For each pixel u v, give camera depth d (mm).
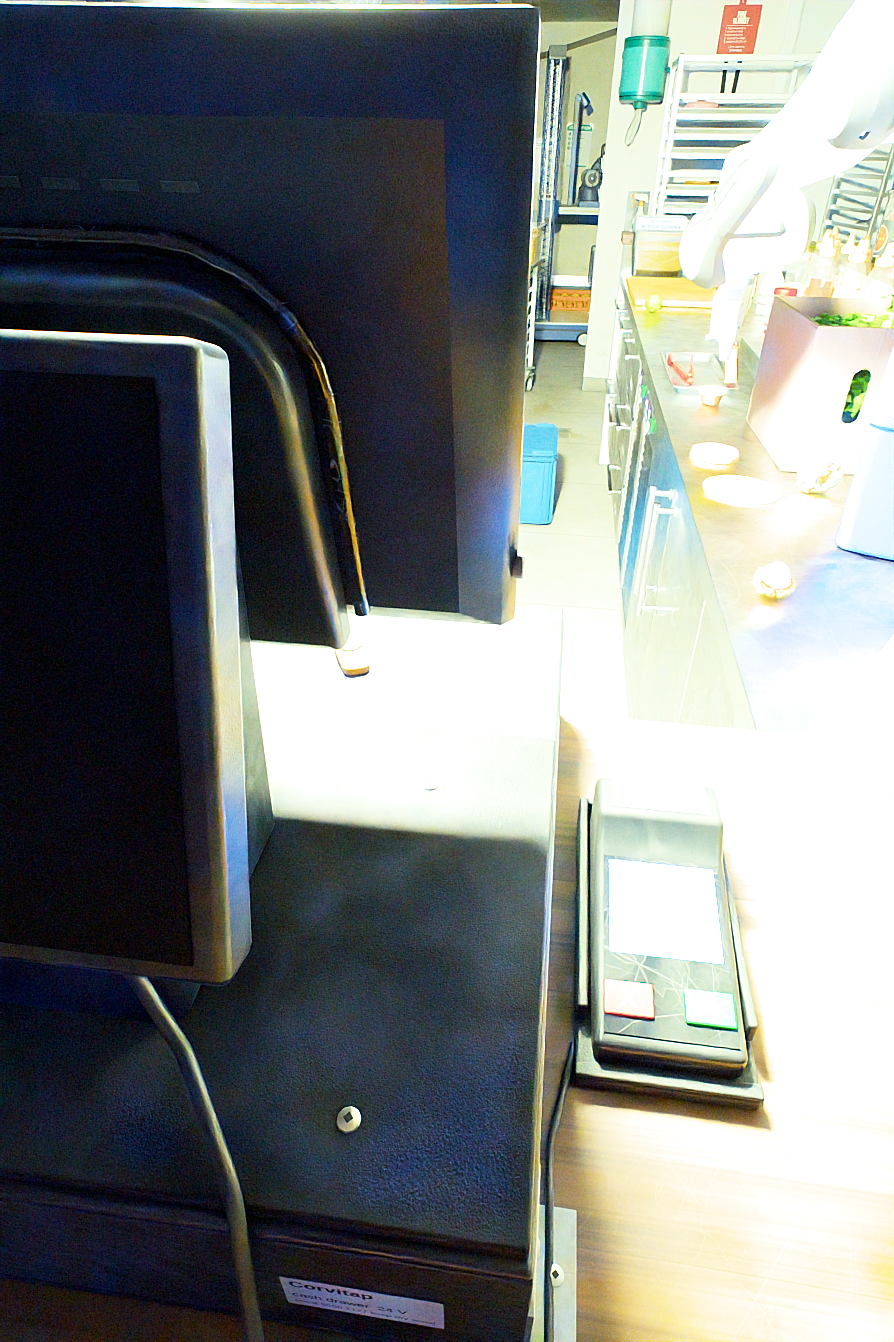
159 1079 280
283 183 229
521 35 207
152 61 217
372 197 229
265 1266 264
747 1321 309
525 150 230
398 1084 280
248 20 216
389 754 433
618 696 2216
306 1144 262
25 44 220
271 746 437
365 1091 278
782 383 1298
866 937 460
